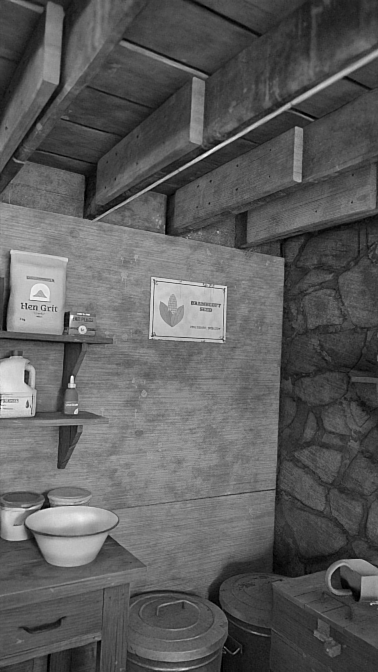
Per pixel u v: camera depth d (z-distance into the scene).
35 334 1.719
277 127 1.627
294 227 2.099
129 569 1.528
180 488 2.294
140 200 2.251
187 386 2.321
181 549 2.293
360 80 1.335
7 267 1.905
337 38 0.946
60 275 1.848
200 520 2.350
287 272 2.651
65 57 1.089
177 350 2.295
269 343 2.586
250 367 2.518
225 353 2.438
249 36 1.184
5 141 1.383
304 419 2.492
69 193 2.077
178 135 1.358
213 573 2.384
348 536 2.219
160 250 2.255
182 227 2.168
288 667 1.667
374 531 2.084
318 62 0.985
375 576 1.620
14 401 1.747
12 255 1.792
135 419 2.179
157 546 2.228
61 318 1.851
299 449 2.496
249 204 1.808
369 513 2.120
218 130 1.268
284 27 1.079
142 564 1.569
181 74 1.344
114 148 1.757
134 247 2.187
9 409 1.738
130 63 1.305
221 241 2.484
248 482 2.502
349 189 1.863
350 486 2.209
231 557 2.441
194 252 2.351
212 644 1.787
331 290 2.383
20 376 1.759
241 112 1.190
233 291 2.468
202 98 1.324
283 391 2.634
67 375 1.956
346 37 0.927
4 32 1.202
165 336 2.260
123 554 1.642
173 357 2.284
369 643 1.395
